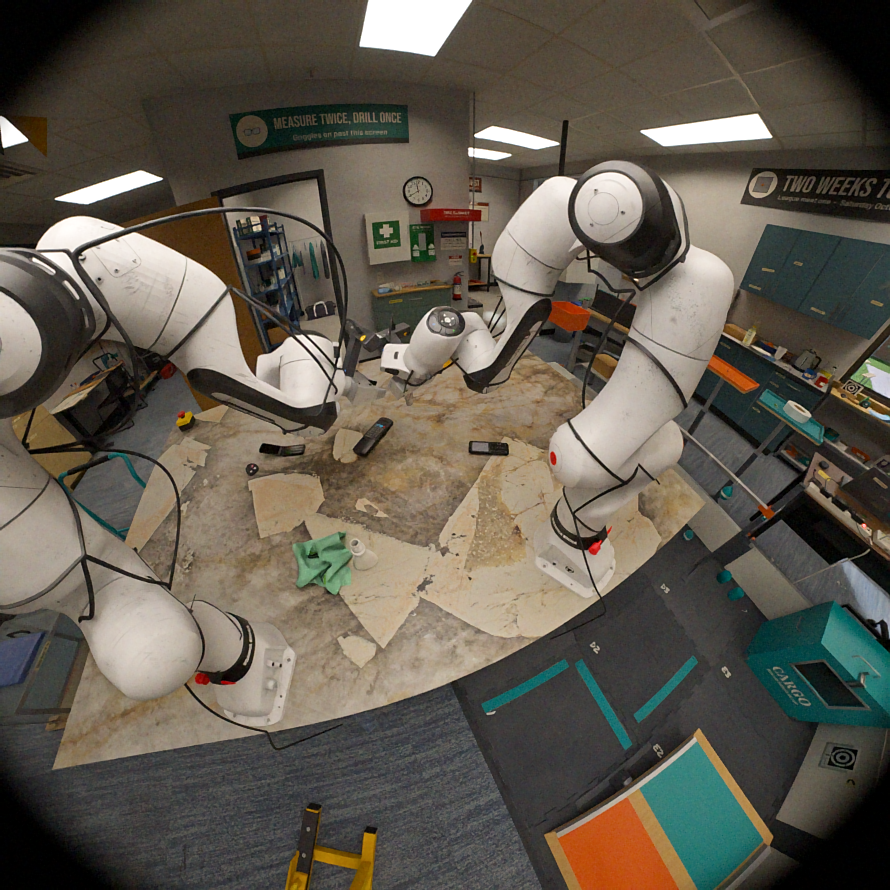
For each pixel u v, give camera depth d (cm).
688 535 137.7
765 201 137.7
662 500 68.7
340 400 108.5
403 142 166.8
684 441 171.4
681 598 115.0
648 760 63.0
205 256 161.7
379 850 48.8
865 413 106.6
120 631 14.7
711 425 229.7
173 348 20.3
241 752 68.7
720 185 166.4
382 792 64.7
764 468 179.5
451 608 52.9
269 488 76.3
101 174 126.3
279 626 47.9
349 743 79.0
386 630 49.4
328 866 43.5
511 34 79.6
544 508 70.3
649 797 49.4
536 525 66.8
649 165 222.6
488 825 55.2
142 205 230.1
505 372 52.0
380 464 83.2
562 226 26.7
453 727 85.9
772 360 164.3
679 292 19.8
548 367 125.5
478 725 85.5
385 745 79.5
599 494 40.3
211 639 26.9
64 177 104.7
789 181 113.9
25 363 7.2
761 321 187.7
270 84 103.0
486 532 66.1
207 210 14.0
